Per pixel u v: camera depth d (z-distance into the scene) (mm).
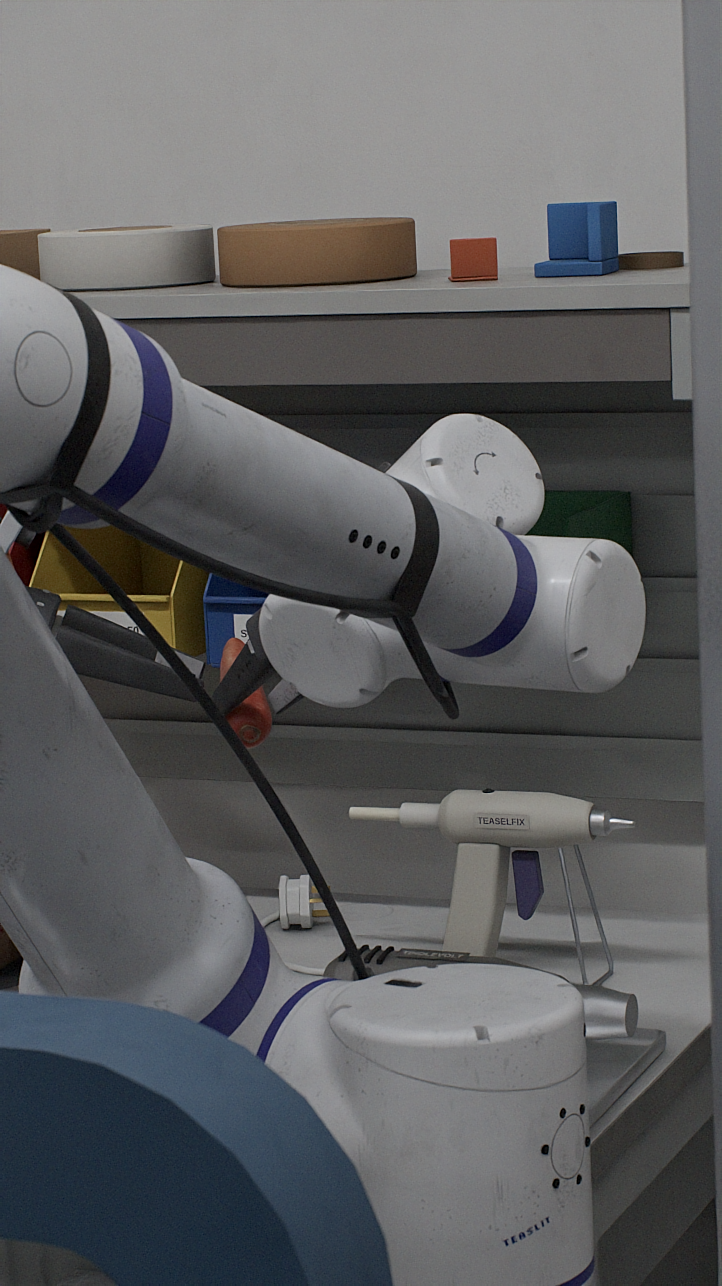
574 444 2836
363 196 2917
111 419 1573
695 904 2912
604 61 2802
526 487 2143
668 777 2857
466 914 2657
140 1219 1048
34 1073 1054
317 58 2911
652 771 2862
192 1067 1061
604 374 2493
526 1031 1818
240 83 2946
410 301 2542
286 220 2953
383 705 2959
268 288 2649
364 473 1806
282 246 2645
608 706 2868
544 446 2848
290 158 2940
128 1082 1040
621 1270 2500
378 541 1803
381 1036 1822
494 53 2842
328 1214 1052
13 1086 1058
